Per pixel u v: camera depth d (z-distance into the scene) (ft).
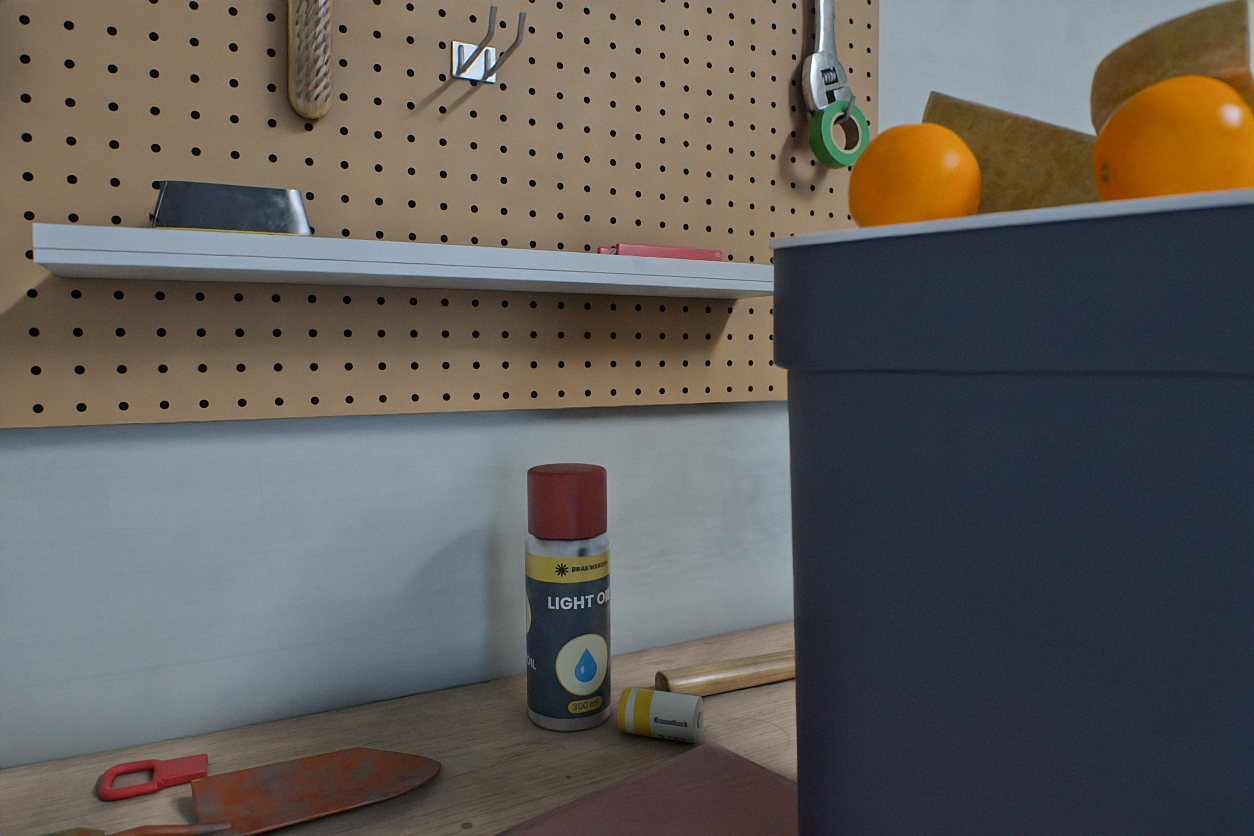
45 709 1.820
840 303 1.129
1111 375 0.915
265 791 1.657
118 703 1.892
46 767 1.786
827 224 2.726
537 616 2.001
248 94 1.867
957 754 1.088
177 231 1.542
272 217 1.688
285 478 2.042
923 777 1.125
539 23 2.194
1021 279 0.967
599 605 2.012
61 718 1.837
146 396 1.813
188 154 1.817
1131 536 0.920
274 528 2.037
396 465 2.174
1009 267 0.975
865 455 1.133
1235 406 0.841
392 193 2.042
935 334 1.041
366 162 2.006
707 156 2.481
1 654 1.772
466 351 2.164
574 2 2.238
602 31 2.284
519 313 2.228
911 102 2.982
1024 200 1.316
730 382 2.580
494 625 2.341
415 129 2.057
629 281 2.021
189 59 1.803
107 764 1.810
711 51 2.461
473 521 2.289
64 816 1.594
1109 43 3.548
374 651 2.180
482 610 2.320
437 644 2.263
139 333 1.797
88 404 1.759
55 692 1.828
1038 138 1.295
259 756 1.866
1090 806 0.979
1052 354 0.949
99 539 1.853
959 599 1.064
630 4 2.320
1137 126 0.940
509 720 2.072
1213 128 0.895
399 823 1.604
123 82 1.744
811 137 2.531
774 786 1.729
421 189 2.076
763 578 2.802
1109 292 0.905
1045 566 0.987
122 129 1.751
